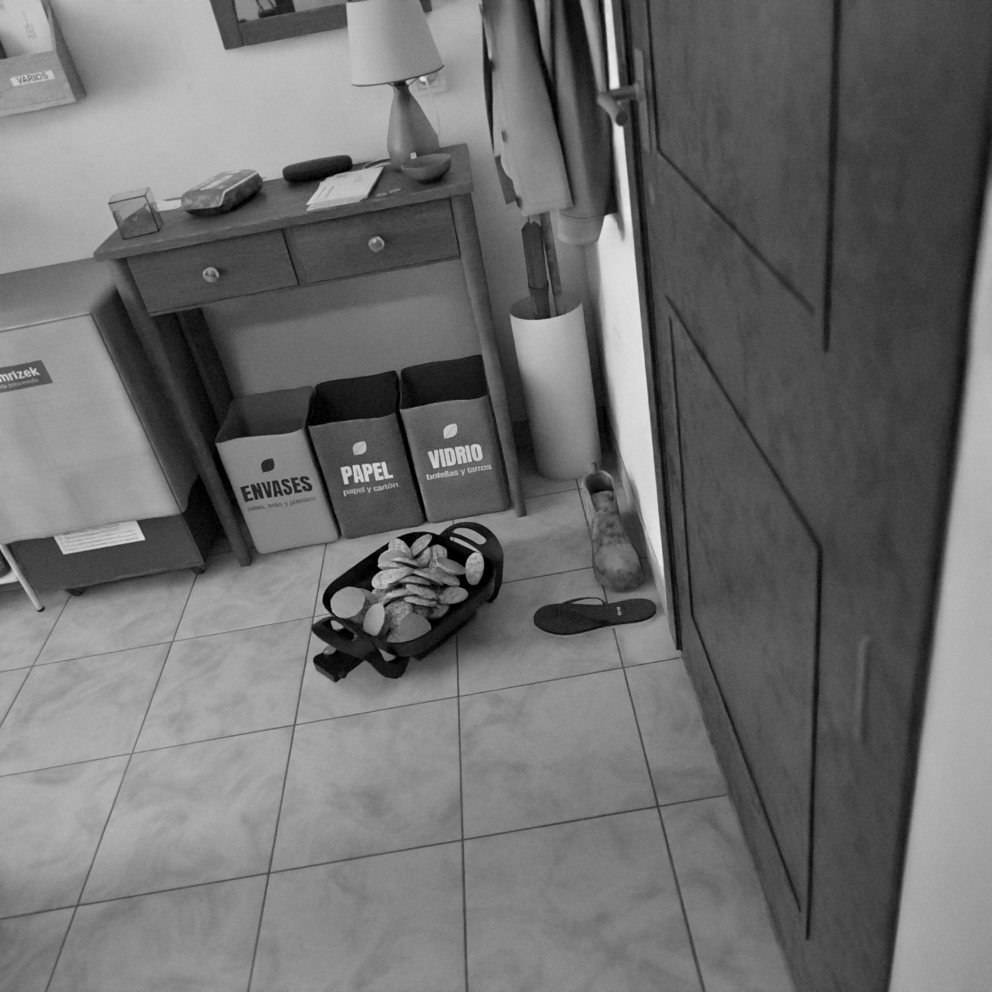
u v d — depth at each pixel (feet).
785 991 4.042
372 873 4.893
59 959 4.767
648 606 6.255
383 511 7.456
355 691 6.085
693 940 4.302
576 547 7.017
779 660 3.210
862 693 2.219
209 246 6.044
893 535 1.856
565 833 4.905
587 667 5.920
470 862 4.851
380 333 7.747
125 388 6.287
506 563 6.992
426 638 5.909
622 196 4.903
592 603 6.439
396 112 6.257
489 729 5.612
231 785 5.573
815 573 2.532
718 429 3.538
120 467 6.605
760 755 3.873
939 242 1.445
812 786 3.036
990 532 1.509
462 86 6.734
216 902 4.900
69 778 5.845
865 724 2.259
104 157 6.810
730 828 4.767
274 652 6.558
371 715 5.876
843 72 1.776
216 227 5.972
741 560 3.548
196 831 5.322
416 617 6.080
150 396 6.644
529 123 4.673
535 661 6.045
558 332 7.065
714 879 4.543
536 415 7.561
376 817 5.196
